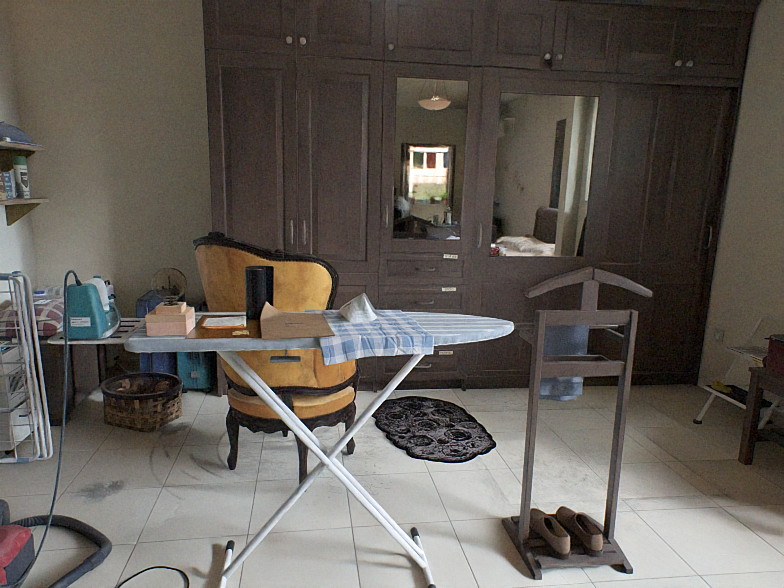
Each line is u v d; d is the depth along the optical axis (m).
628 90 3.611
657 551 2.187
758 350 3.233
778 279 3.413
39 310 3.129
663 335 3.997
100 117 3.736
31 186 3.758
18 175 3.362
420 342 1.690
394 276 3.589
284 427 2.452
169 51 3.718
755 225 3.580
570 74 3.493
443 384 3.840
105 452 2.845
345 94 3.321
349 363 2.527
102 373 3.702
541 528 2.144
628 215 3.779
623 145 3.678
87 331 1.571
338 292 3.549
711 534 2.311
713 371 3.939
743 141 3.680
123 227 3.889
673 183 3.782
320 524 2.284
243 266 2.196
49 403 3.101
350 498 2.476
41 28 3.592
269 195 3.370
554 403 3.644
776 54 3.443
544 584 1.982
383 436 3.092
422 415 3.366
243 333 1.664
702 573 2.075
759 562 2.153
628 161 3.704
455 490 2.565
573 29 3.443
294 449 2.915
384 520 1.956
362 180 3.435
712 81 3.636
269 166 3.338
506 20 3.374
